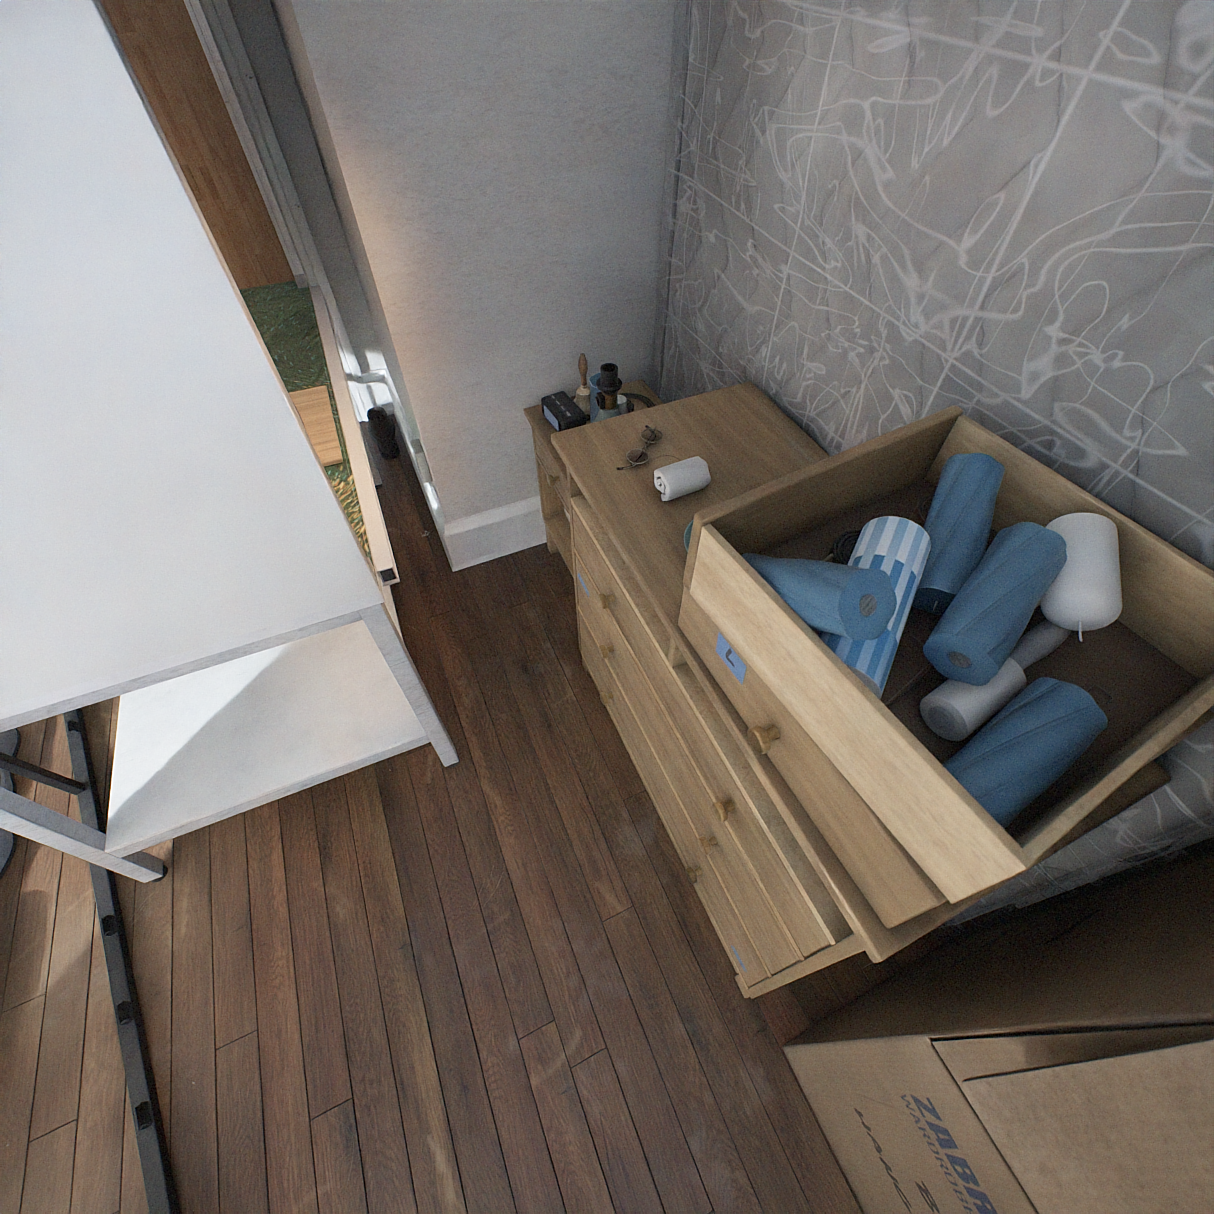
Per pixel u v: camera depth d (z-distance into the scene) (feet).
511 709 5.653
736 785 2.939
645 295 5.360
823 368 3.662
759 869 3.016
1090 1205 1.380
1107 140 2.041
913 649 2.174
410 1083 3.931
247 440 2.394
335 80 3.495
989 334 2.655
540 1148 3.740
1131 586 2.267
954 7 2.351
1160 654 2.257
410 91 3.672
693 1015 4.176
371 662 5.082
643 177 4.619
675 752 3.758
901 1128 2.676
